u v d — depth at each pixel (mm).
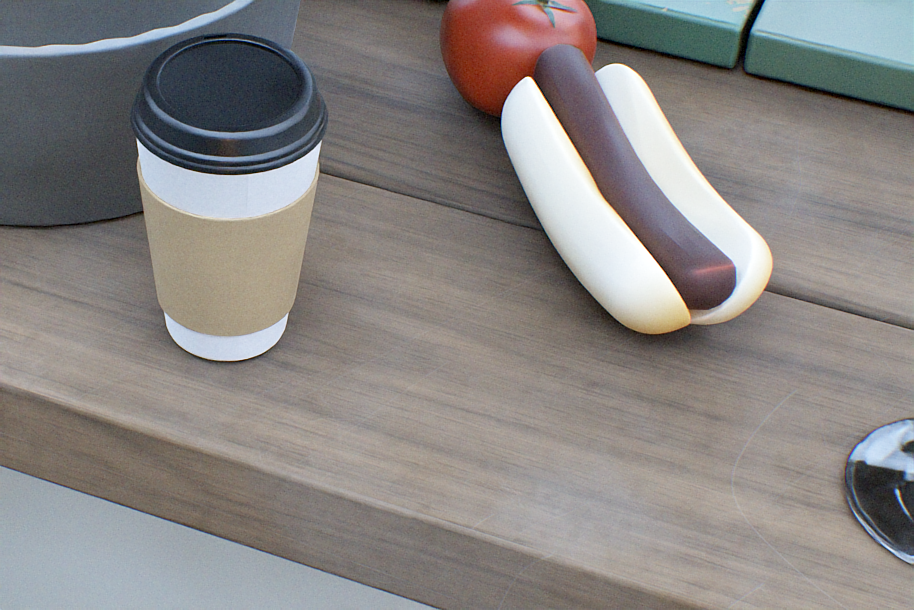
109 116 785
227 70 721
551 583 701
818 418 746
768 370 765
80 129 786
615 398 753
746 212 840
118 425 743
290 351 770
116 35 758
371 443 733
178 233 721
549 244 820
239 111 704
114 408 745
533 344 775
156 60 721
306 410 746
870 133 883
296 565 1003
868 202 846
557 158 797
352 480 719
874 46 888
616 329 782
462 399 751
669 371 764
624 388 757
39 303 789
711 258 737
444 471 723
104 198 815
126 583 1043
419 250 816
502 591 713
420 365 765
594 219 768
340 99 897
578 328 782
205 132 693
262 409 746
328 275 804
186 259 728
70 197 811
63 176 802
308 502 726
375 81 908
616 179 792
